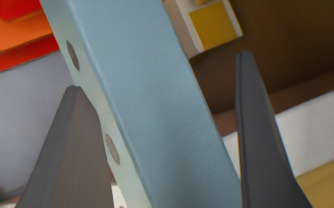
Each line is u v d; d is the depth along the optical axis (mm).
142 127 264
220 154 268
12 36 897
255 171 126
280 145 147
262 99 136
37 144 1087
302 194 120
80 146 156
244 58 144
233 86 970
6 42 894
